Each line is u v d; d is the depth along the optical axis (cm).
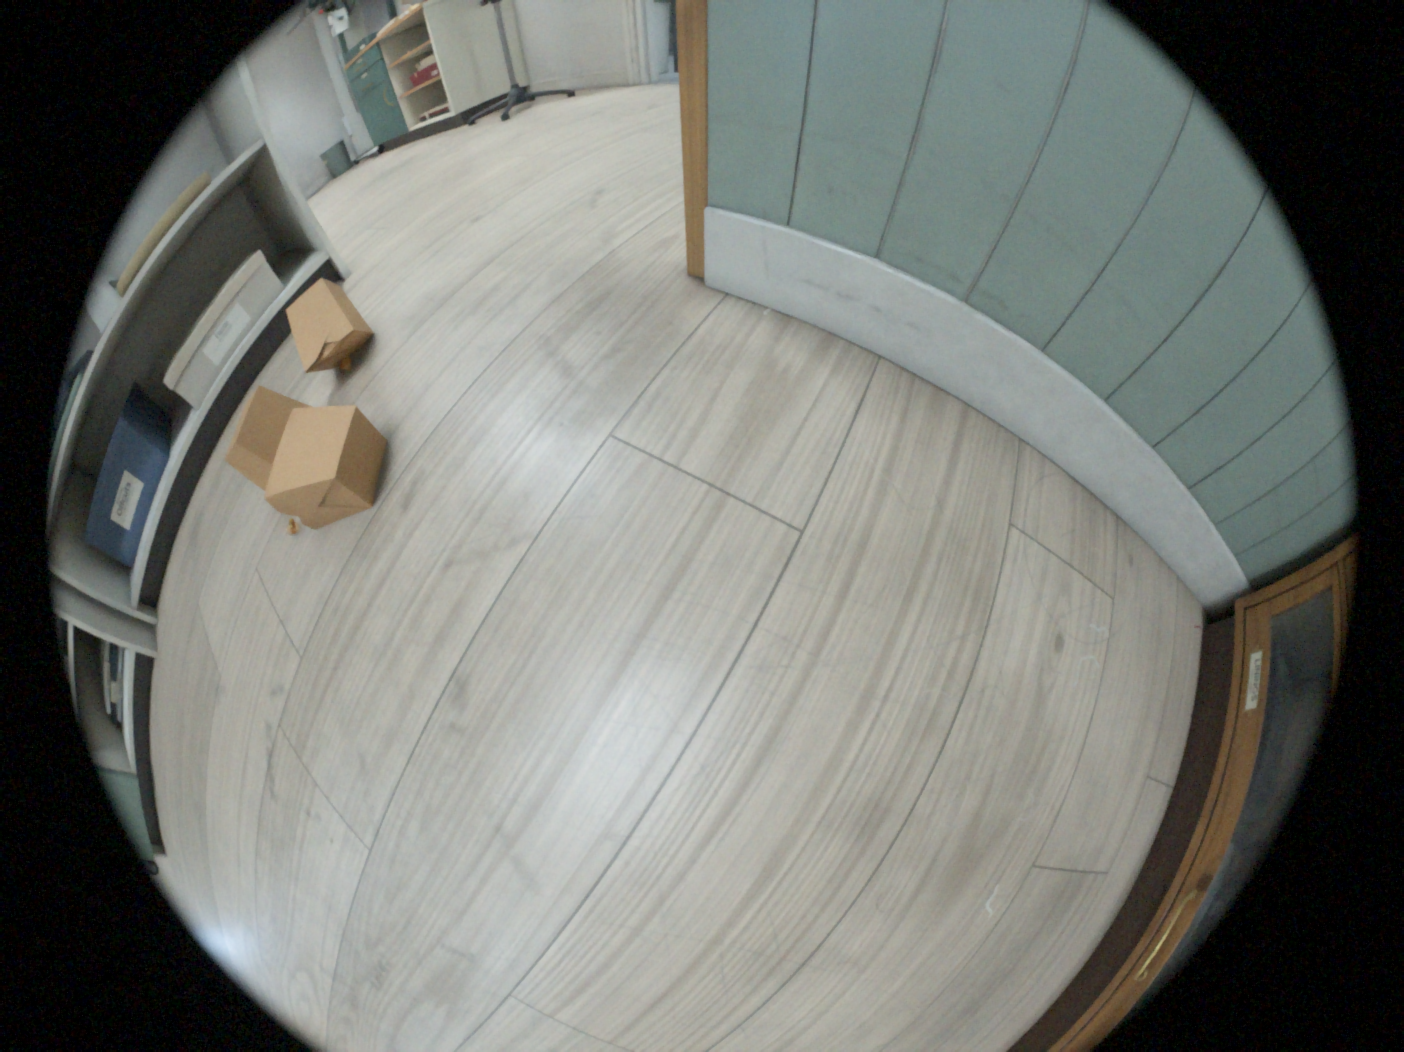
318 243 41.9
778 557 30.2
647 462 33.2
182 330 29.0
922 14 7.3
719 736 25.5
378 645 27.3
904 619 28.2
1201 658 22.7
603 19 74.4
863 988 15.7
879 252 28.5
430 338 40.6
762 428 34.3
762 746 25.2
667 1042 13.5
